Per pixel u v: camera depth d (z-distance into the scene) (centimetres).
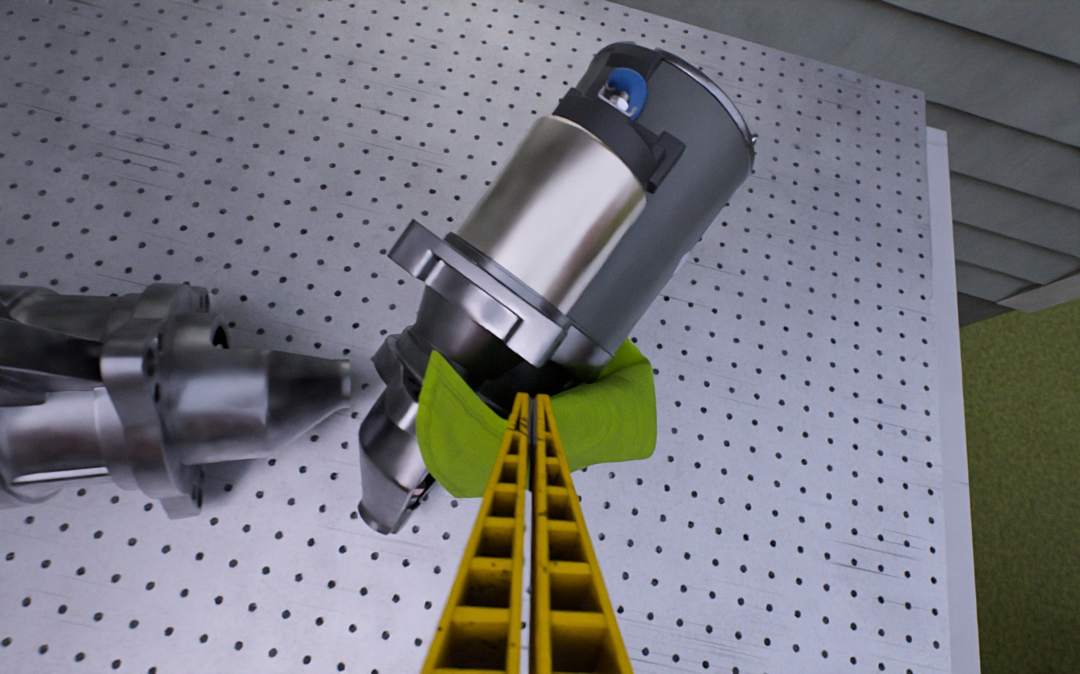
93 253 38.8
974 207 105.9
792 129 51.8
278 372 28.9
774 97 52.8
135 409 23.0
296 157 43.5
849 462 41.4
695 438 40.4
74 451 24.2
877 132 53.2
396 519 30.0
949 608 39.1
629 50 25.0
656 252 26.5
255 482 35.3
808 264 46.9
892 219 49.8
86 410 23.9
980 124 88.1
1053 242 109.3
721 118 25.0
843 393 43.3
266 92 45.1
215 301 38.8
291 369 29.8
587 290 25.5
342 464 36.4
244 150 43.1
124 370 21.6
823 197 49.6
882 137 53.1
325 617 33.4
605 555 36.8
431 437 21.4
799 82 54.0
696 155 25.2
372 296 40.6
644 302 28.4
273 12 47.9
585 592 10.0
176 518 31.3
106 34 44.8
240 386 27.5
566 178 17.6
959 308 144.1
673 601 36.4
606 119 17.8
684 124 24.6
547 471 12.7
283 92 45.3
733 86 52.6
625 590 36.2
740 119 25.3
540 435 13.5
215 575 33.3
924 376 44.8
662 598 36.4
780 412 42.0
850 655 36.8
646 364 39.5
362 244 41.8
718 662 35.6
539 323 17.2
